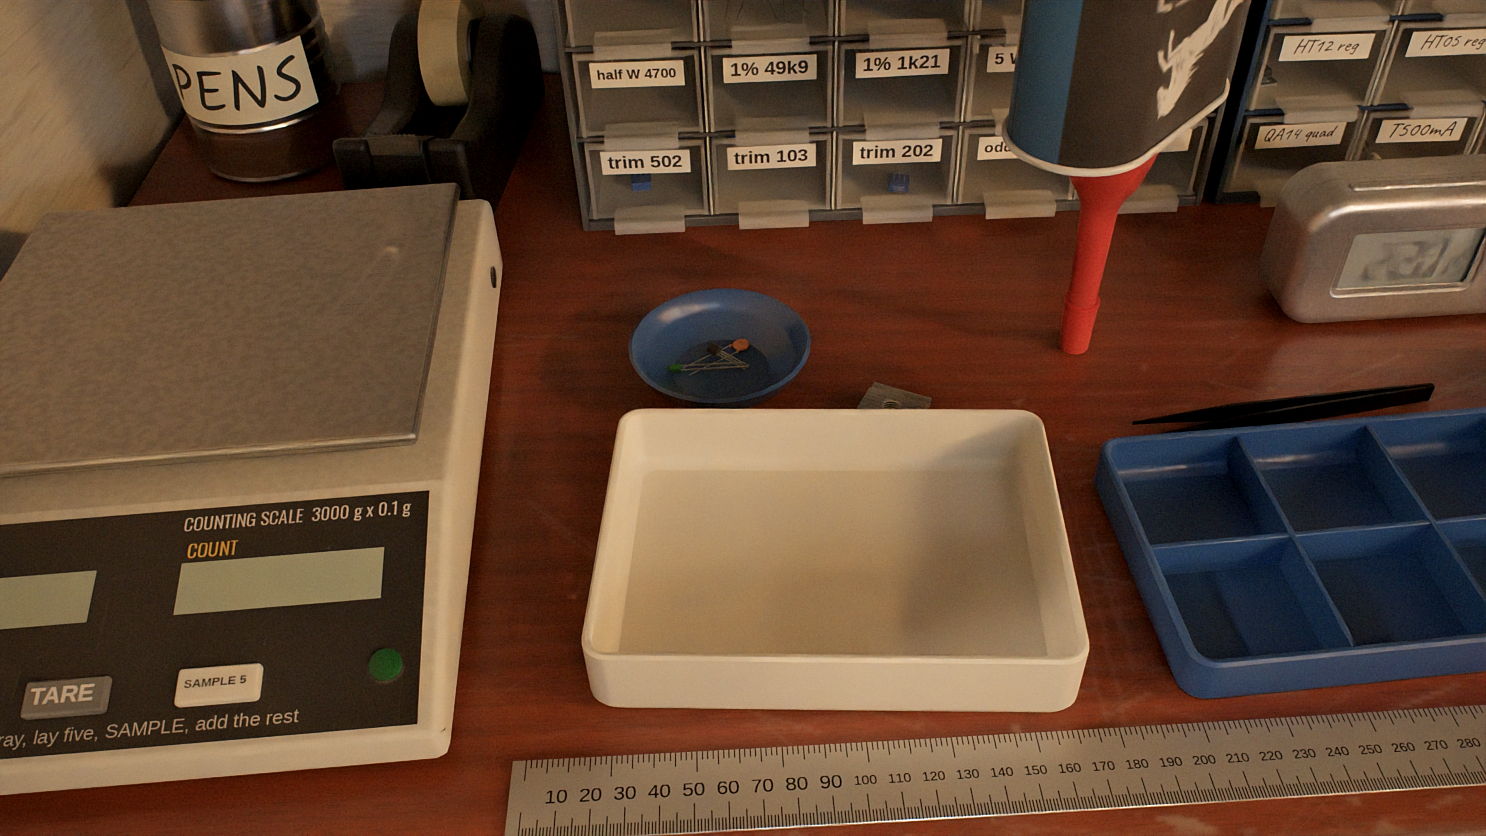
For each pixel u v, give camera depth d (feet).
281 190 1.991
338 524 1.243
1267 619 1.280
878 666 1.160
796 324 1.599
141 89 2.107
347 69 2.301
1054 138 1.285
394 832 1.134
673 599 1.321
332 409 1.294
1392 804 1.128
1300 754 1.166
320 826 1.140
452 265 1.561
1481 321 1.658
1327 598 1.236
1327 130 1.811
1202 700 1.219
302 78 1.930
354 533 1.238
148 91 2.132
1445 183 1.533
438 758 1.192
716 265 1.800
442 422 1.338
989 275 1.765
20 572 1.214
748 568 1.351
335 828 1.139
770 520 1.404
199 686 1.141
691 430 1.442
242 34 1.837
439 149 1.722
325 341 1.382
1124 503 1.336
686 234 1.863
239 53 1.852
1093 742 1.183
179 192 1.996
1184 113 1.350
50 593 1.201
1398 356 1.607
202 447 1.256
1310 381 1.575
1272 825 1.116
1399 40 1.948
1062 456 1.484
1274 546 1.312
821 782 1.159
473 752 1.197
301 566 1.217
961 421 1.419
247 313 1.425
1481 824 1.110
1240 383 1.575
